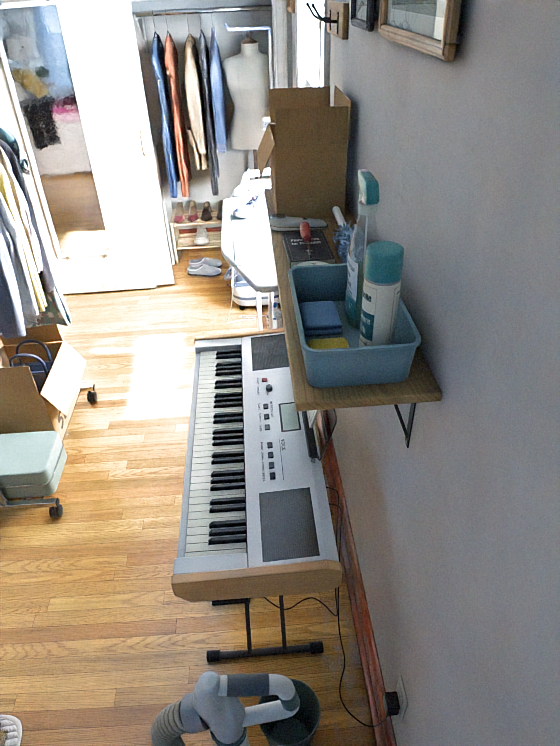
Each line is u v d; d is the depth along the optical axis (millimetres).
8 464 2123
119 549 2093
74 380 2484
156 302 3660
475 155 693
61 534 2156
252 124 3462
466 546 822
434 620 1009
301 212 1515
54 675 1705
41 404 2268
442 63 777
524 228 583
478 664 794
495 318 673
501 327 658
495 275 664
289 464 1409
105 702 1637
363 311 872
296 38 2511
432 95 831
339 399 886
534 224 561
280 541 1222
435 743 1039
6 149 1894
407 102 960
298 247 1317
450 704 935
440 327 879
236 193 2773
